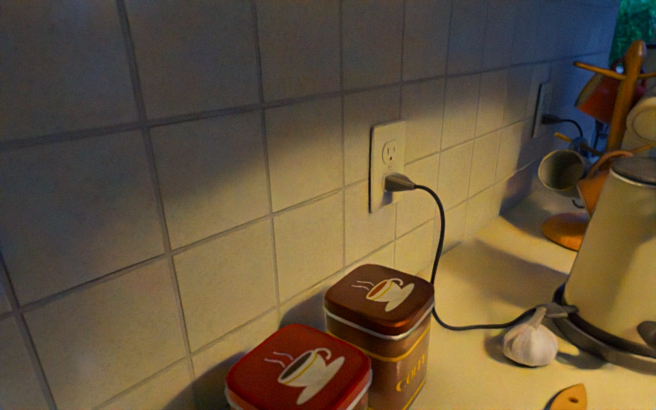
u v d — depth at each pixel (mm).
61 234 298
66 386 328
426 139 616
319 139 458
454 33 598
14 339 294
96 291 326
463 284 667
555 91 964
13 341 294
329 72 444
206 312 408
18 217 277
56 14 264
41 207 285
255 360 342
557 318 560
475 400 456
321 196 484
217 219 390
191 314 396
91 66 285
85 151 296
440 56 587
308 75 424
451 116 652
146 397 383
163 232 354
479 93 699
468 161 734
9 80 256
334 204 504
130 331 355
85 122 291
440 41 578
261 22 370
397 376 406
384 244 607
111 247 326
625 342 492
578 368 495
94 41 283
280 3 379
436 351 528
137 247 341
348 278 454
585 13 975
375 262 602
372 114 513
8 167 266
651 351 482
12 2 248
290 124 424
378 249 599
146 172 331
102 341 340
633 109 663
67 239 302
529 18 764
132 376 368
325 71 439
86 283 319
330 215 504
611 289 492
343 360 339
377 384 414
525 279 676
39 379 312
